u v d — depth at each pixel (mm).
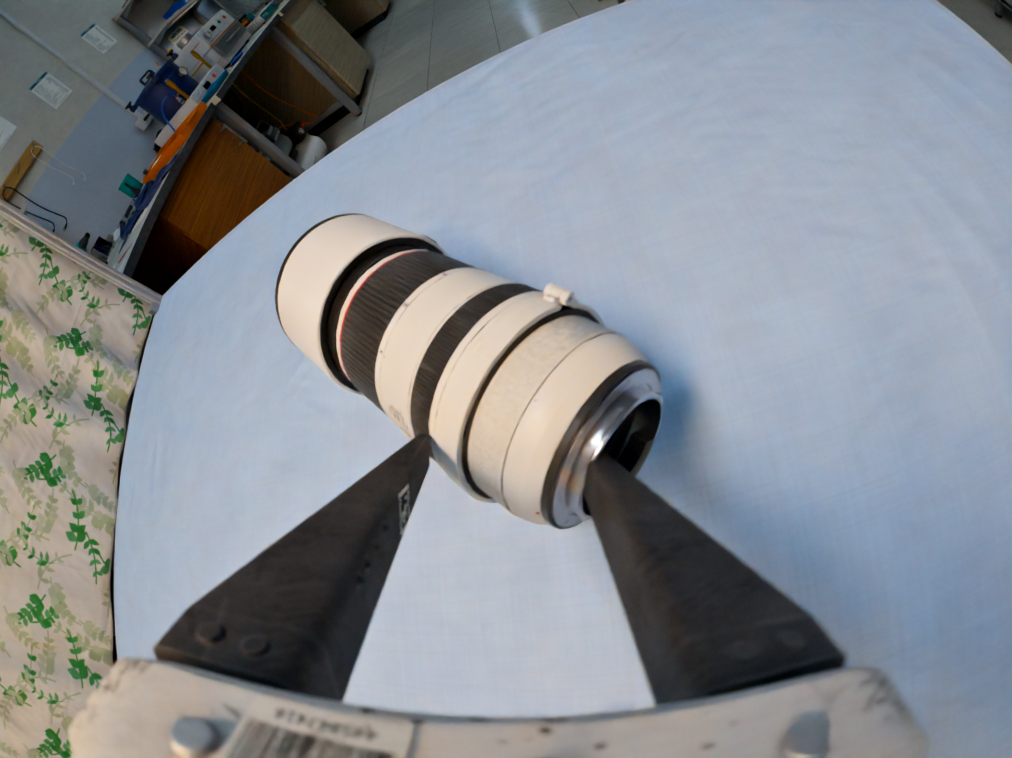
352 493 118
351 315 213
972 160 177
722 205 265
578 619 221
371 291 208
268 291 497
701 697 51
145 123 1537
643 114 324
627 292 277
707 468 220
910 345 182
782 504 195
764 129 268
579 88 371
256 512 373
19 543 389
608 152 326
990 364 151
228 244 635
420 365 177
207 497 424
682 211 278
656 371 175
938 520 148
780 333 223
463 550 267
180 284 710
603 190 314
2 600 316
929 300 181
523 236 333
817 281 221
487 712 220
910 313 186
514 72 430
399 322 191
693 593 74
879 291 200
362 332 204
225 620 60
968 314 165
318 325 224
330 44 2059
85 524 515
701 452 224
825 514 182
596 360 155
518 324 163
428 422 177
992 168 167
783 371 216
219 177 1267
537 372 155
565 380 151
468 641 243
